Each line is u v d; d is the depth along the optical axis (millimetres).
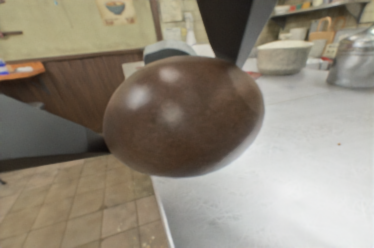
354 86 276
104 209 1094
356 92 255
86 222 1022
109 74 1765
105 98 1878
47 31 1446
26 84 1594
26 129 58
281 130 177
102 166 1484
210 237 89
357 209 95
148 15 1603
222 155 53
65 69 1626
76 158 69
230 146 51
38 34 1438
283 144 155
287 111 216
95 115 1943
